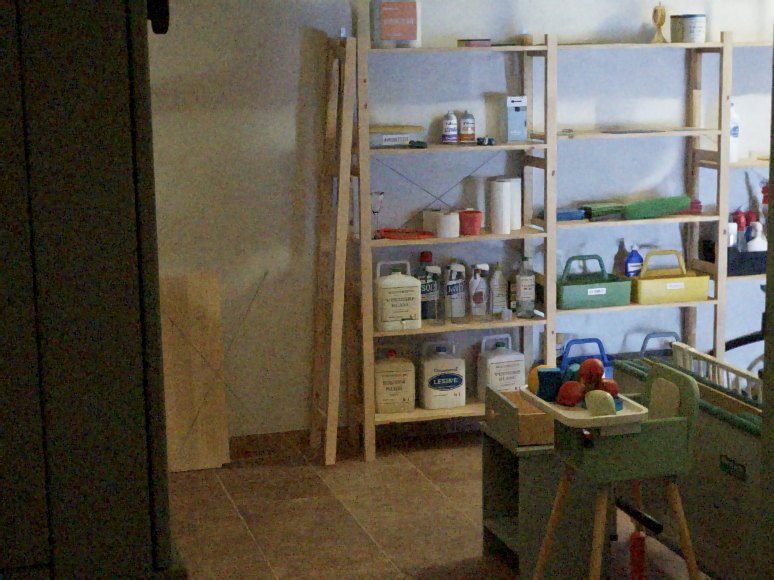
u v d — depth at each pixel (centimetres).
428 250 632.4
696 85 651.5
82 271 45.7
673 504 407.4
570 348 660.2
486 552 490.9
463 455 612.9
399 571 479.8
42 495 46.6
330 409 598.5
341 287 591.1
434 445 628.9
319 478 583.9
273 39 597.4
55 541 47.0
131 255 46.1
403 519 531.6
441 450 621.0
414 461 605.3
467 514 536.0
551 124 605.8
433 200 629.2
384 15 590.4
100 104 45.1
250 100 598.8
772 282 324.9
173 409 594.5
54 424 46.3
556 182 644.5
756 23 660.0
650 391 427.1
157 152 591.3
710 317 678.5
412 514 537.1
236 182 602.8
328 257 615.1
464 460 605.5
